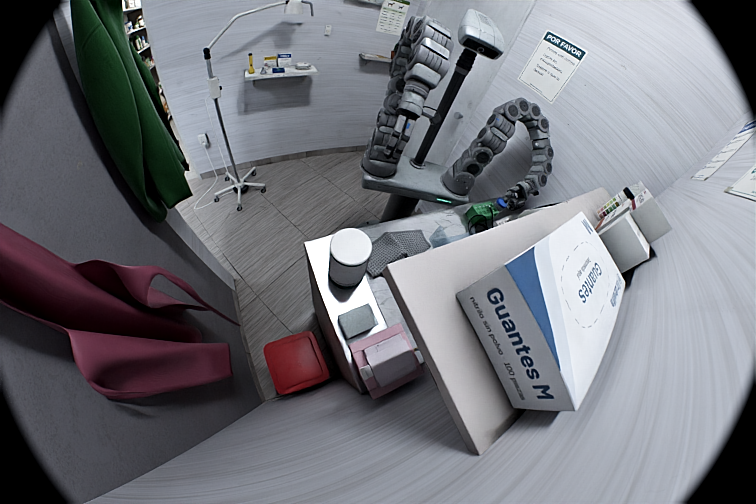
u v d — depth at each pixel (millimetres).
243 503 112
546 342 109
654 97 298
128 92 205
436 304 178
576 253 166
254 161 1888
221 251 1448
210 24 711
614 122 501
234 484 152
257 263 1484
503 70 869
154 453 191
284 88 1410
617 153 540
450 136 1448
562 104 684
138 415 211
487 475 92
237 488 142
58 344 99
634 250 176
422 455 155
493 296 146
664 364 59
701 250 83
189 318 615
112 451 105
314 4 900
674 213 209
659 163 380
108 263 198
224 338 880
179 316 546
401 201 1176
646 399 54
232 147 1635
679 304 80
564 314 123
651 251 205
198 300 416
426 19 353
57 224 135
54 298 95
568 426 90
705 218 97
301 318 1377
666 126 301
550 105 740
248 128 1564
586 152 672
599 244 197
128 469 110
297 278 1509
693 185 184
